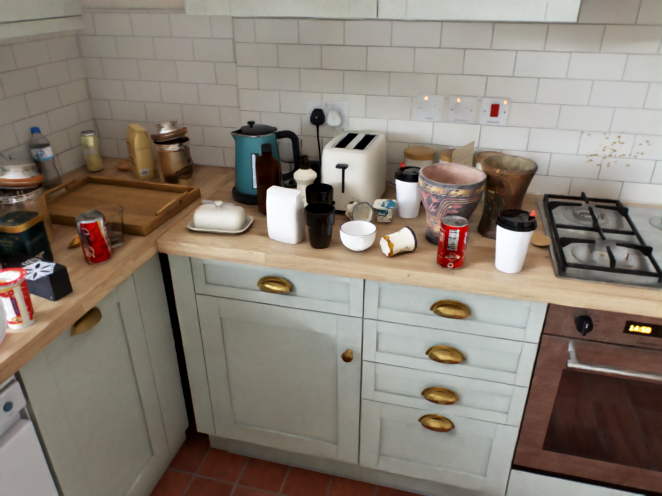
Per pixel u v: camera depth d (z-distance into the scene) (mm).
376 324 1407
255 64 1756
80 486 1287
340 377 1525
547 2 1191
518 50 1538
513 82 1580
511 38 1528
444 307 1310
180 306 1558
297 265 1339
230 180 1830
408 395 1500
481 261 1306
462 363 1404
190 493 1758
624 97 1523
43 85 1756
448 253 1246
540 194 1705
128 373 1447
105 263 1301
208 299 1518
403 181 1476
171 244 1412
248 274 1451
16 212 1259
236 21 1707
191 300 1537
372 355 1458
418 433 1557
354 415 1579
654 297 1158
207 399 1714
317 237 1342
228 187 1769
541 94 1575
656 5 1405
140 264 1363
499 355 1363
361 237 1308
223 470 1840
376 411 1549
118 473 1455
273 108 1809
